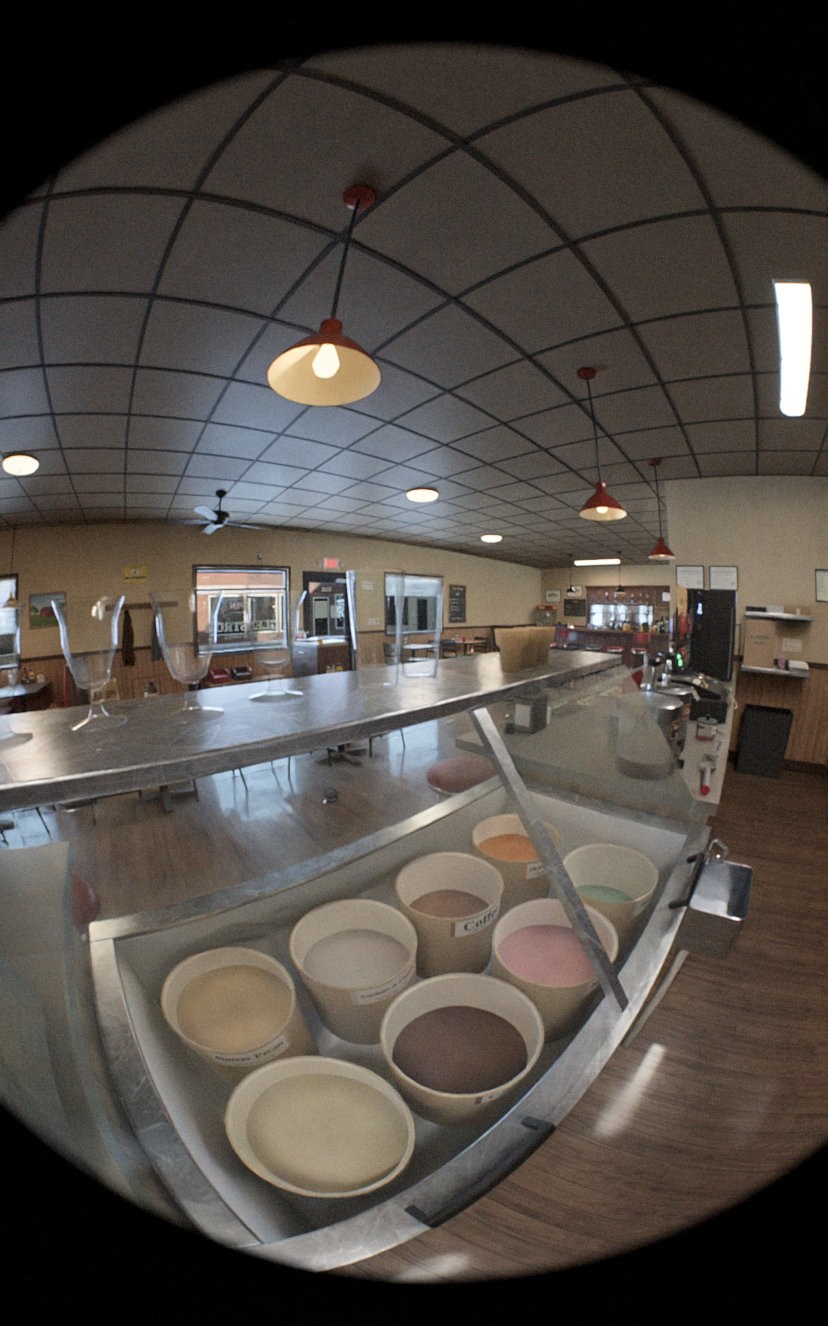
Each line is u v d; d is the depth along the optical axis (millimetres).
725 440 2057
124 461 2231
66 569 3388
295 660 5030
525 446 2855
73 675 2923
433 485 3980
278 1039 345
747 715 2648
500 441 2788
